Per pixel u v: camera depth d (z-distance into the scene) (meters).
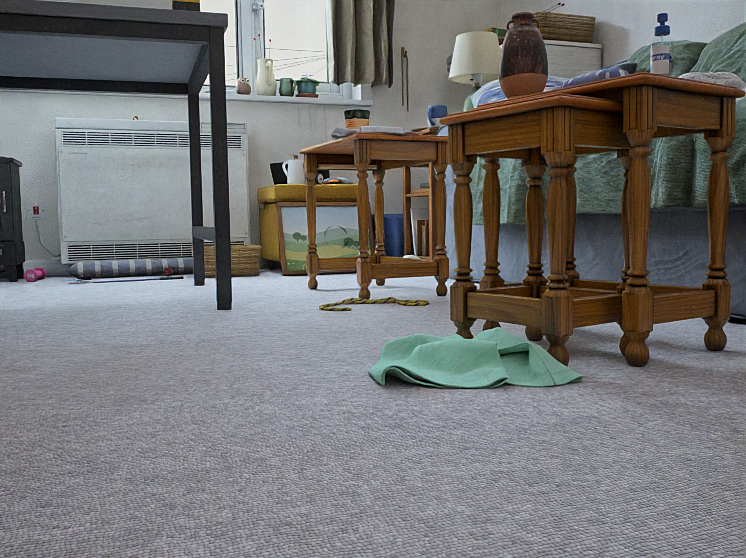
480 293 1.248
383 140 2.111
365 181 2.097
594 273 2.015
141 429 0.836
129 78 2.569
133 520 0.580
